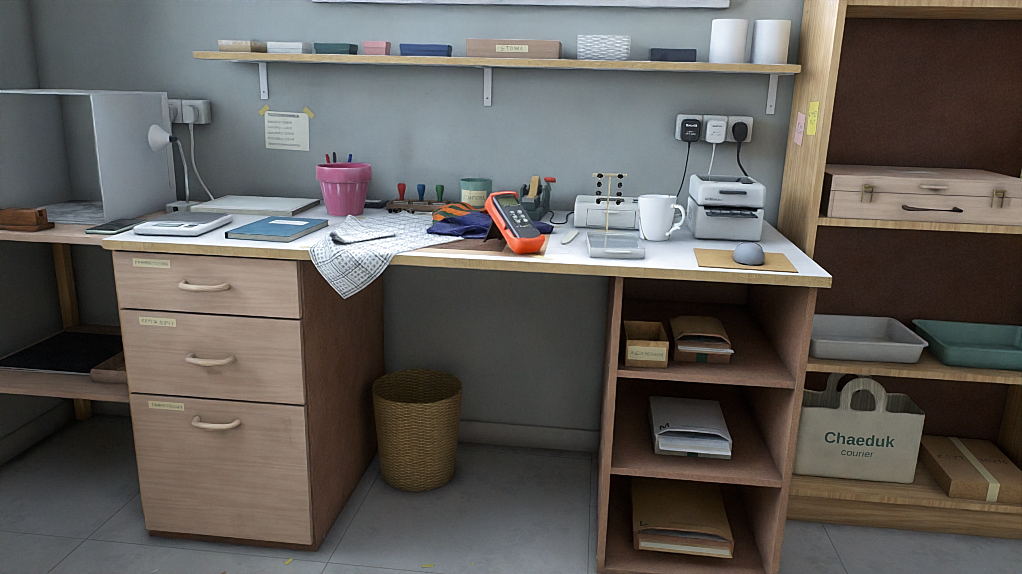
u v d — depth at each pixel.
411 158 2.140
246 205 1.977
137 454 1.751
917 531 1.931
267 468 1.720
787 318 1.658
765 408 1.815
